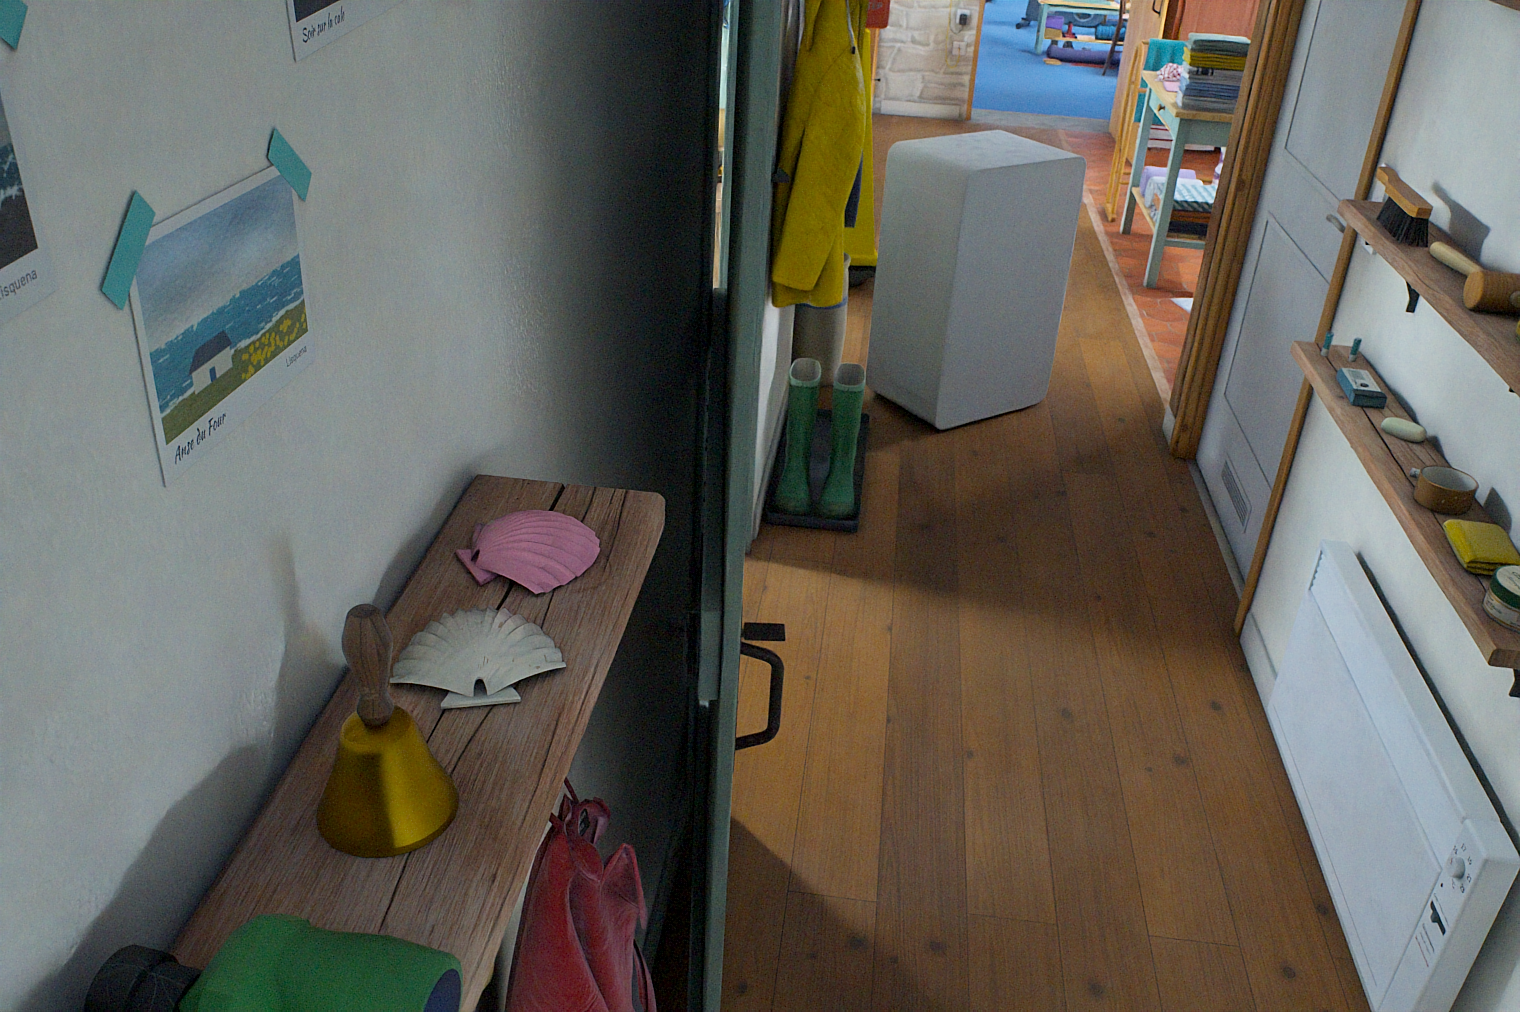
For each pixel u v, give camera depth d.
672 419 1.871
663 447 1.816
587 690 0.731
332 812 0.605
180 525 0.539
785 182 2.957
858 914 2.352
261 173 0.574
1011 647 3.131
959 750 2.779
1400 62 2.522
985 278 3.971
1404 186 2.256
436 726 0.692
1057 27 10.821
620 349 1.437
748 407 1.120
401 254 0.756
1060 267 4.152
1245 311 3.693
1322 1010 2.204
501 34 0.897
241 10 0.542
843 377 3.702
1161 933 2.345
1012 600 3.318
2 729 0.435
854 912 2.356
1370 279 2.603
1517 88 2.041
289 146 0.597
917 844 2.520
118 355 0.481
